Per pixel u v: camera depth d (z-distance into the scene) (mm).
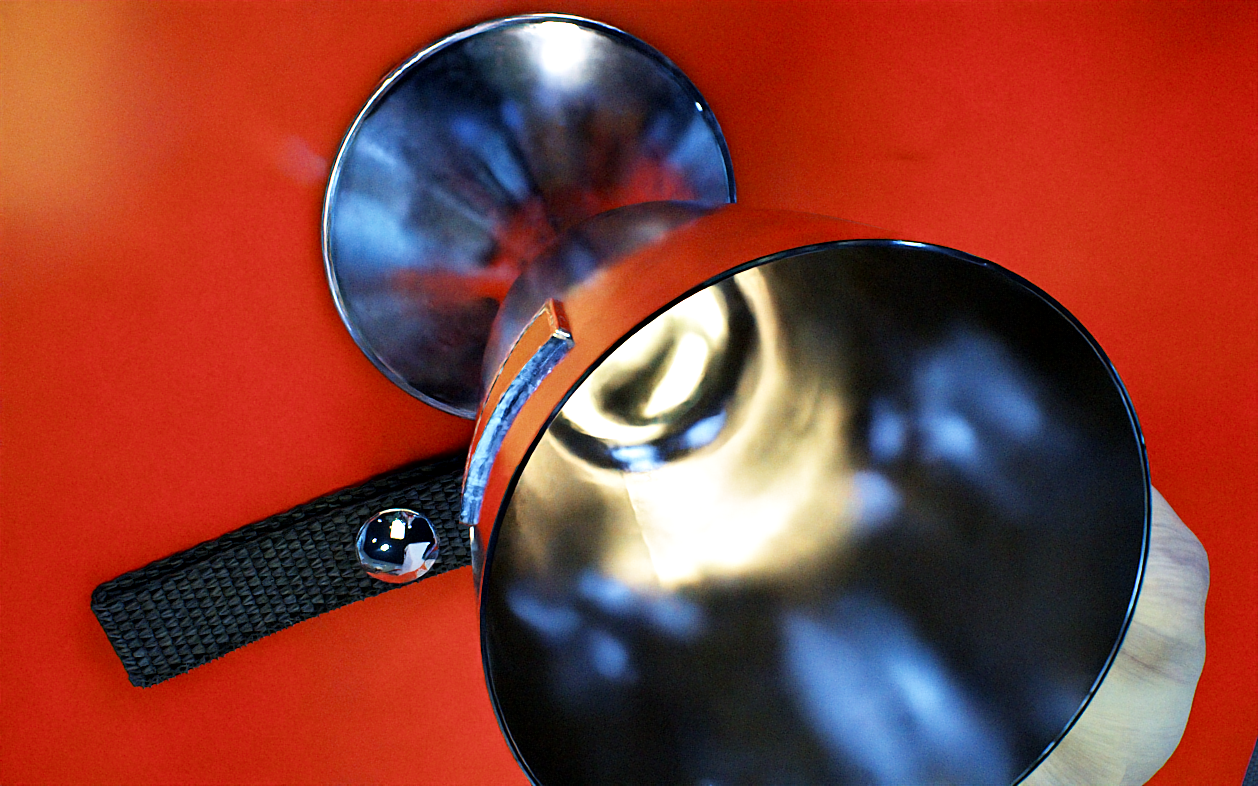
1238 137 382
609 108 331
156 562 348
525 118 325
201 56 320
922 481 266
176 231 329
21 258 324
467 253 322
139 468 342
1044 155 372
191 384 340
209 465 346
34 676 351
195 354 338
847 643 263
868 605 265
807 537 278
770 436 292
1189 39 372
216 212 330
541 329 219
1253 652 430
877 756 247
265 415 346
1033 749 236
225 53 321
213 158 327
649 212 250
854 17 351
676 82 342
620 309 207
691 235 221
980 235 374
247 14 320
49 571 344
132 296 331
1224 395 404
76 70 316
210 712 363
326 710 370
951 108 363
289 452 349
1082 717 361
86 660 352
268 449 348
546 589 261
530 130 324
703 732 253
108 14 314
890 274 251
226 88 323
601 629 263
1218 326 397
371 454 354
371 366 348
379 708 373
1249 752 441
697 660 265
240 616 352
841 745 250
